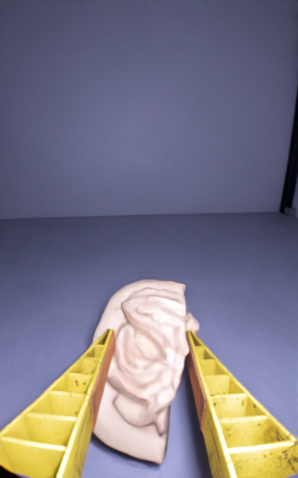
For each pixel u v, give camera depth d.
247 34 0.647
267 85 0.708
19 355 0.279
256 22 0.635
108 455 0.184
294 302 0.386
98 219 0.766
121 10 0.588
